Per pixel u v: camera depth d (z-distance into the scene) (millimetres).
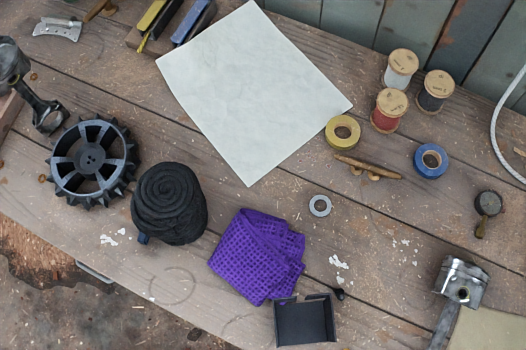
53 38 1095
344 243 909
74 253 912
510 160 958
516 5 784
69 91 1040
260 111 1008
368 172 952
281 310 866
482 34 899
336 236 914
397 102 914
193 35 1002
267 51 1059
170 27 1055
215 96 1022
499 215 918
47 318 1690
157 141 991
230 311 870
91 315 1694
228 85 1031
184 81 1024
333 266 894
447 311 818
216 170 966
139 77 1046
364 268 891
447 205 928
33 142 999
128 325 1681
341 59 1049
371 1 976
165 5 1070
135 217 794
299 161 968
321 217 927
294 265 880
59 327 1678
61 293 1723
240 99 1019
